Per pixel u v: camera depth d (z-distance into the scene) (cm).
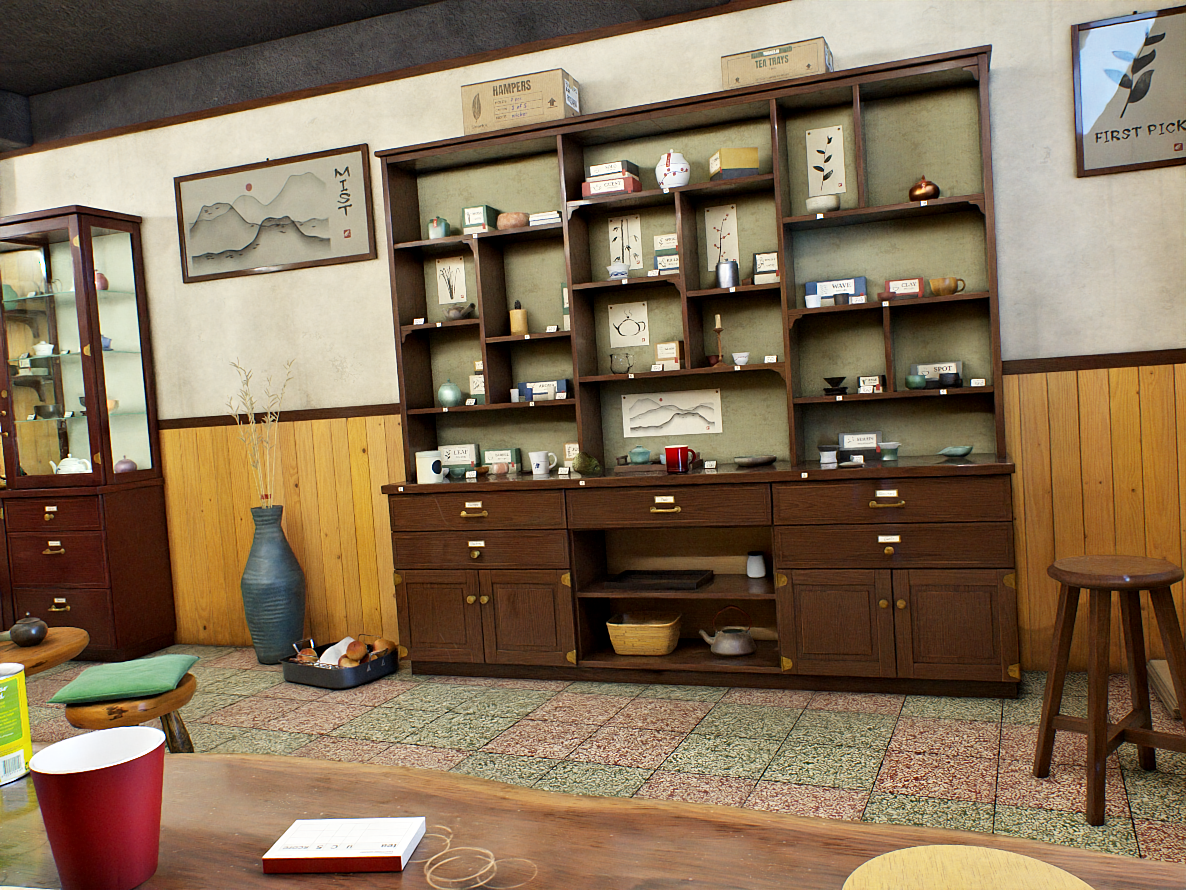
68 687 249.1
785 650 336.7
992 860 63.8
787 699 333.6
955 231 343.7
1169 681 307.9
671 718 322.7
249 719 352.6
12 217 444.7
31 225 444.1
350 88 423.4
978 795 249.3
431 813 80.5
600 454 390.4
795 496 332.0
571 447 389.1
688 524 345.6
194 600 473.5
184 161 458.1
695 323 365.9
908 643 322.5
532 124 368.0
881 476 319.7
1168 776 252.7
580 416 372.2
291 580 425.4
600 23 384.0
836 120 354.7
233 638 466.8
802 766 275.6
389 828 75.4
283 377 447.7
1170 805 236.5
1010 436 343.0
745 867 68.0
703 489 342.6
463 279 410.4
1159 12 317.9
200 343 462.5
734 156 349.6
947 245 344.9
